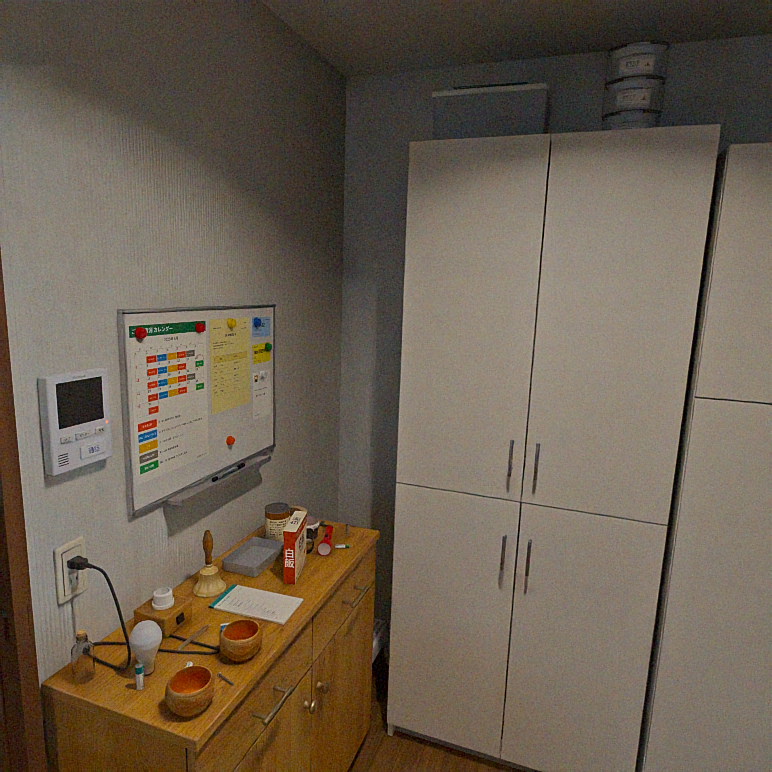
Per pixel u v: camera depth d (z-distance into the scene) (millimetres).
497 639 1736
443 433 1691
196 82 1327
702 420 1440
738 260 1357
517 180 1504
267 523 1637
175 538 1408
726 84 1685
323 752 1518
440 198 1583
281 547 1585
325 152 1983
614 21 1587
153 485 1299
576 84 1825
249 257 1600
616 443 1522
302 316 1934
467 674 1792
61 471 1046
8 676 987
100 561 1186
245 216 1564
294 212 1817
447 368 1654
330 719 1544
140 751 999
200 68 1336
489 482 1665
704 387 1426
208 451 1483
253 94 1546
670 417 1465
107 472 1181
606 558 1580
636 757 1642
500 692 1761
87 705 1024
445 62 1915
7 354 901
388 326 2184
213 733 1004
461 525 1718
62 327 1047
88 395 1087
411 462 1743
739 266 1358
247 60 1506
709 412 1431
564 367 1538
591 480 1561
